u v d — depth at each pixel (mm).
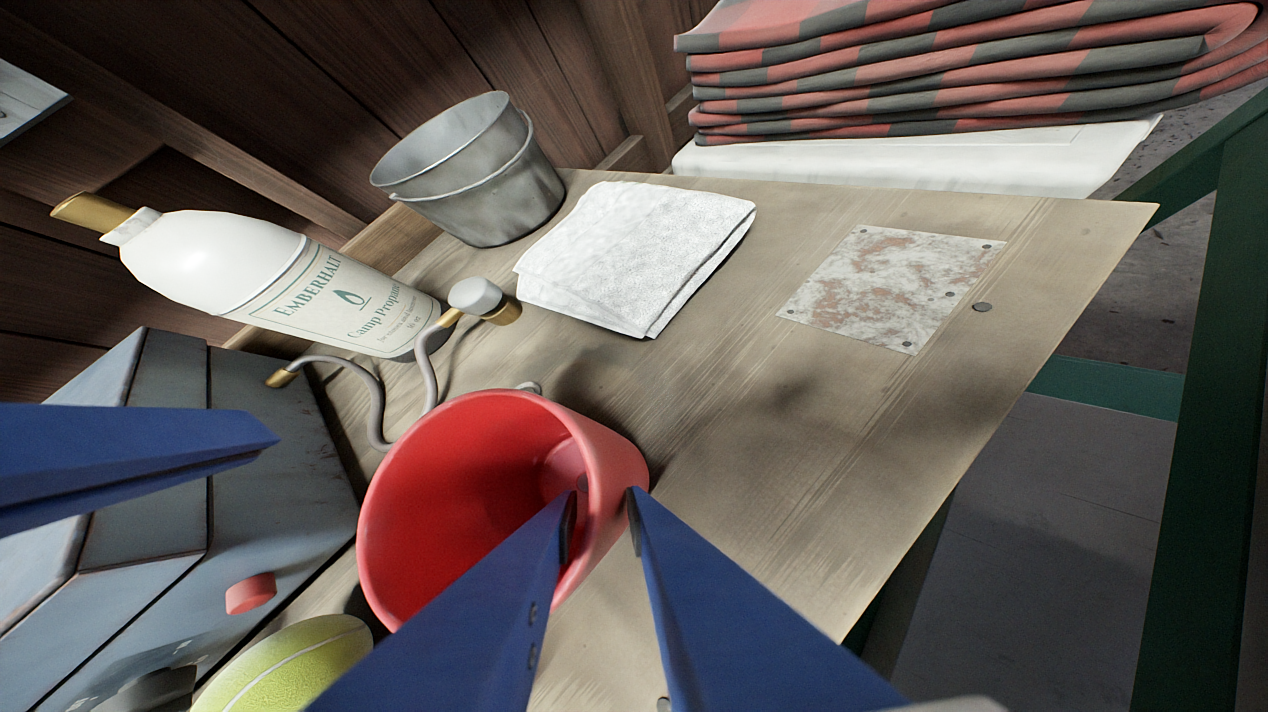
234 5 296
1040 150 209
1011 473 455
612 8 454
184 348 280
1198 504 153
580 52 517
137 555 137
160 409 60
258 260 194
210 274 184
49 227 298
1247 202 200
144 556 138
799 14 226
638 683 138
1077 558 397
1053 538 412
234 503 181
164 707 167
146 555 139
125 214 171
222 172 298
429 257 420
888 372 163
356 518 216
